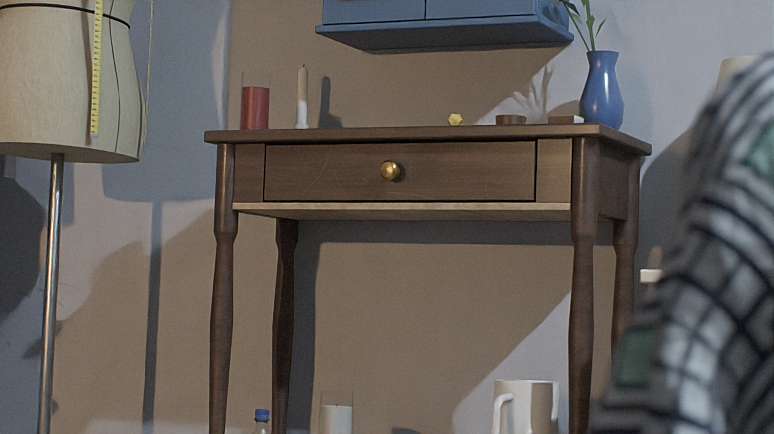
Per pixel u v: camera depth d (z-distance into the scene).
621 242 2.916
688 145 0.944
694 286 0.857
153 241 3.398
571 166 2.733
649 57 2.991
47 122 2.931
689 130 2.950
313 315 3.232
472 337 3.090
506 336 3.062
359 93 3.229
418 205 2.839
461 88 3.140
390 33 3.037
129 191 3.432
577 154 2.722
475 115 3.123
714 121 0.906
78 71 2.977
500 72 3.109
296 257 3.257
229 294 2.990
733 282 0.857
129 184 3.434
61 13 2.992
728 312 0.858
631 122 2.995
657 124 2.975
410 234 3.159
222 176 2.998
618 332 2.906
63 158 3.096
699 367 0.847
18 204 3.547
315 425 3.210
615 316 2.914
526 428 2.788
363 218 3.102
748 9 2.923
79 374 3.447
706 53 2.948
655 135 2.975
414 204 2.842
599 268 2.998
